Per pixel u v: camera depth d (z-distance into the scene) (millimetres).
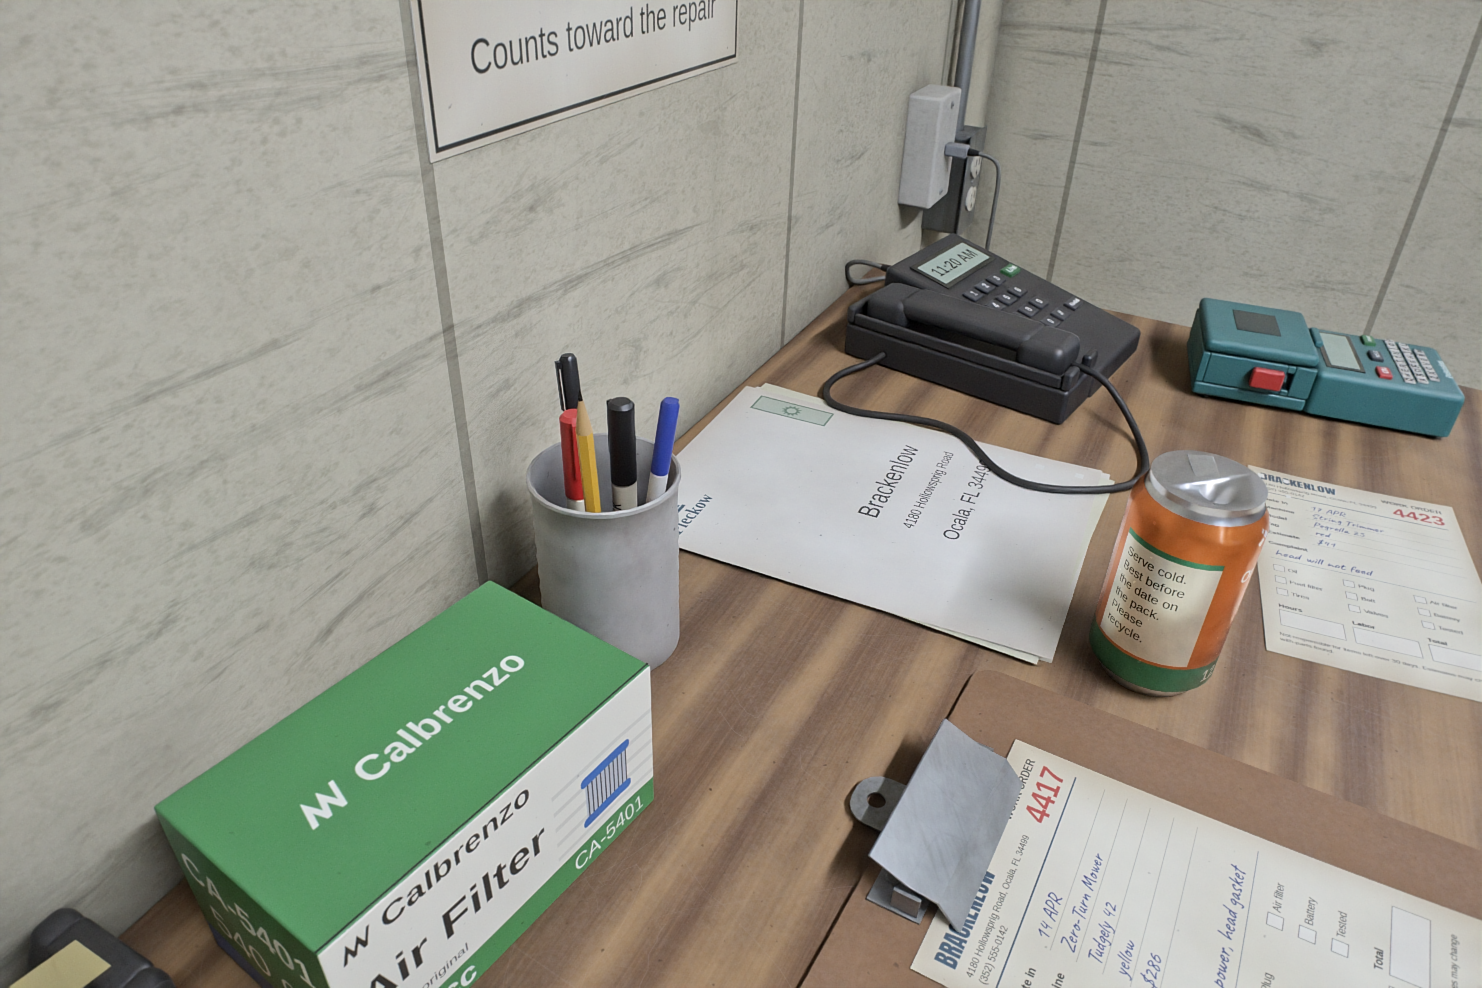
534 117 488
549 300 544
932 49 1034
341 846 331
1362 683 536
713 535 627
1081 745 489
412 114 417
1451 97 1076
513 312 518
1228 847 440
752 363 827
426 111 422
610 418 482
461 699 391
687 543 618
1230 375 798
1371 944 399
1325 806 460
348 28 375
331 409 422
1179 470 483
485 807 348
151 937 389
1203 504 458
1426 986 384
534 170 501
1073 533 642
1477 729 509
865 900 413
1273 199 1210
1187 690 511
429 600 520
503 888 374
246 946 349
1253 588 605
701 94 630
